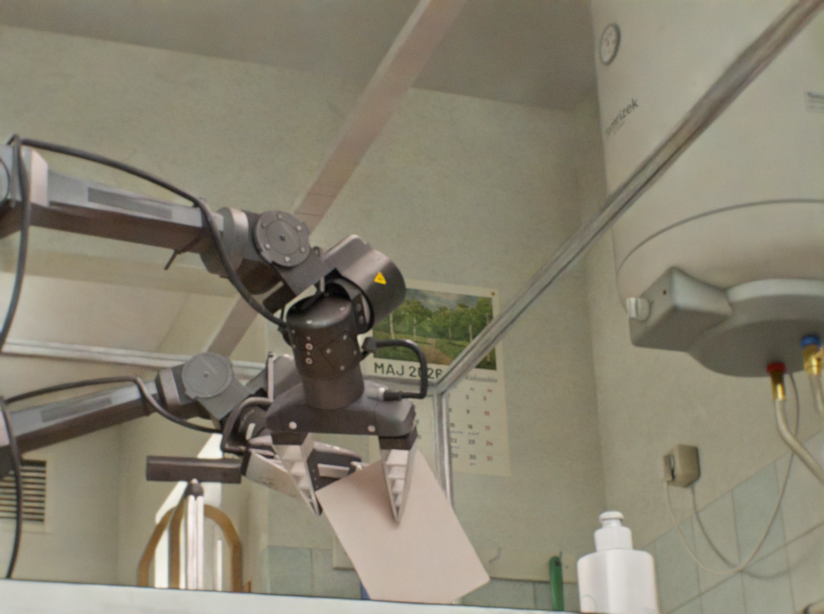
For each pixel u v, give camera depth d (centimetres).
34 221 142.4
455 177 398.7
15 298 136.1
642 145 276.3
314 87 395.5
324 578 351.7
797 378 314.0
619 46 286.3
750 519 324.1
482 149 404.1
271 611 89.9
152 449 521.2
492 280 391.4
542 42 389.9
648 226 271.4
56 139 369.5
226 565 428.0
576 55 395.0
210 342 247.7
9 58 373.1
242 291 148.6
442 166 398.7
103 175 369.9
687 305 265.1
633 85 281.0
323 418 156.4
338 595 351.3
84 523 554.2
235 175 380.2
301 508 355.8
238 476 242.2
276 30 381.6
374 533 162.4
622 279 278.4
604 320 389.0
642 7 283.4
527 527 370.9
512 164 405.2
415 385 261.3
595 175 400.6
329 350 151.6
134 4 370.9
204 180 377.3
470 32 385.2
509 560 364.5
